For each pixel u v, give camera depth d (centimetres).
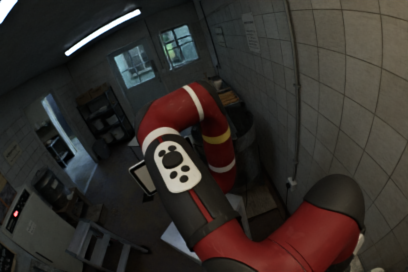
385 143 31.0
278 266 11.1
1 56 55.4
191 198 19.1
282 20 65.9
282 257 11.7
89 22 150.0
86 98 324.5
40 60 151.2
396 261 16.0
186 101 40.2
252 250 13.4
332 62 47.0
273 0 63.5
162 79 369.9
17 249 60.5
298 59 68.4
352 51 35.3
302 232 13.1
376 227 33.5
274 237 14.7
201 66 367.4
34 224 100.8
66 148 415.8
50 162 212.7
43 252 92.4
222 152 54.9
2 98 123.2
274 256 12.1
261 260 12.1
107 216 218.3
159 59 343.8
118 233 189.1
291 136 105.3
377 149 35.0
